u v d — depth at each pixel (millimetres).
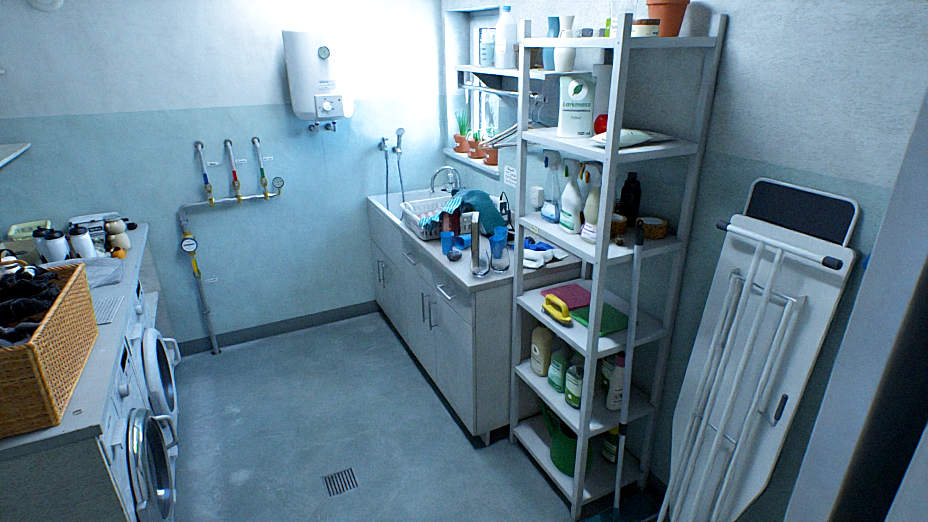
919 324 532
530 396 2566
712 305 1714
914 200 449
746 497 1651
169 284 3115
